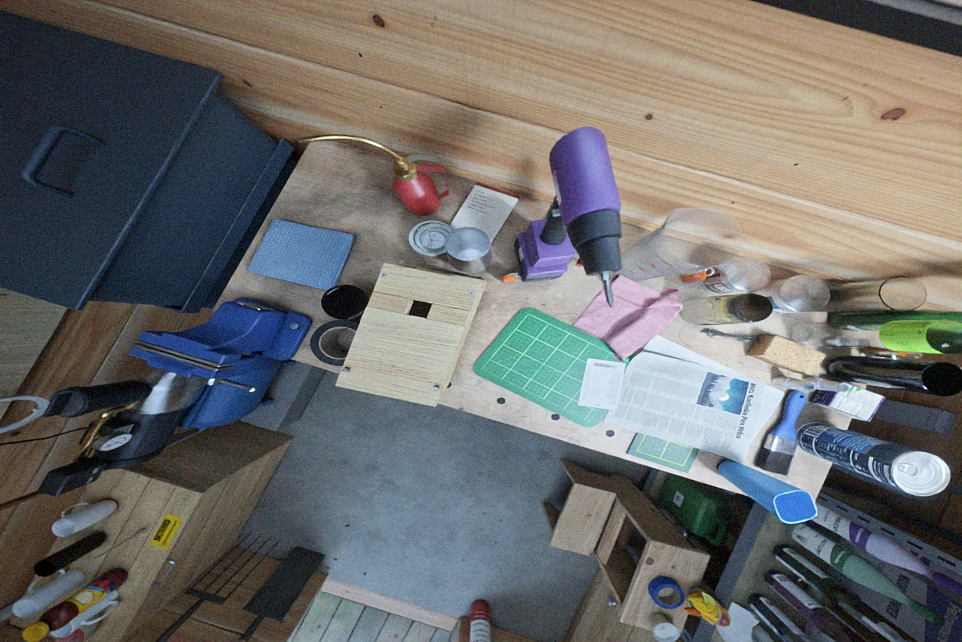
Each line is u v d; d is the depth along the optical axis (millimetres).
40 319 612
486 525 1307
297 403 1233
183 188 404
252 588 1155
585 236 231
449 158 457
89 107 370
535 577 1294
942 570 633
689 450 464
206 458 1030
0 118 369
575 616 1281
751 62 211
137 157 366
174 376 767
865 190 291
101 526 868
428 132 406
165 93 371
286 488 1319
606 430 470
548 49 244
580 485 1084
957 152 231
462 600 1289
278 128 522
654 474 1236
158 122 369
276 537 1306
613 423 469
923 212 297
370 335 334
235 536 1248
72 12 373
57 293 356
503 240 489
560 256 364
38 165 328
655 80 243
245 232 524
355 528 1308
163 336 355
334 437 1332
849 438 412
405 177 385
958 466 750
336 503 1314
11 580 823
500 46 253
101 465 680
